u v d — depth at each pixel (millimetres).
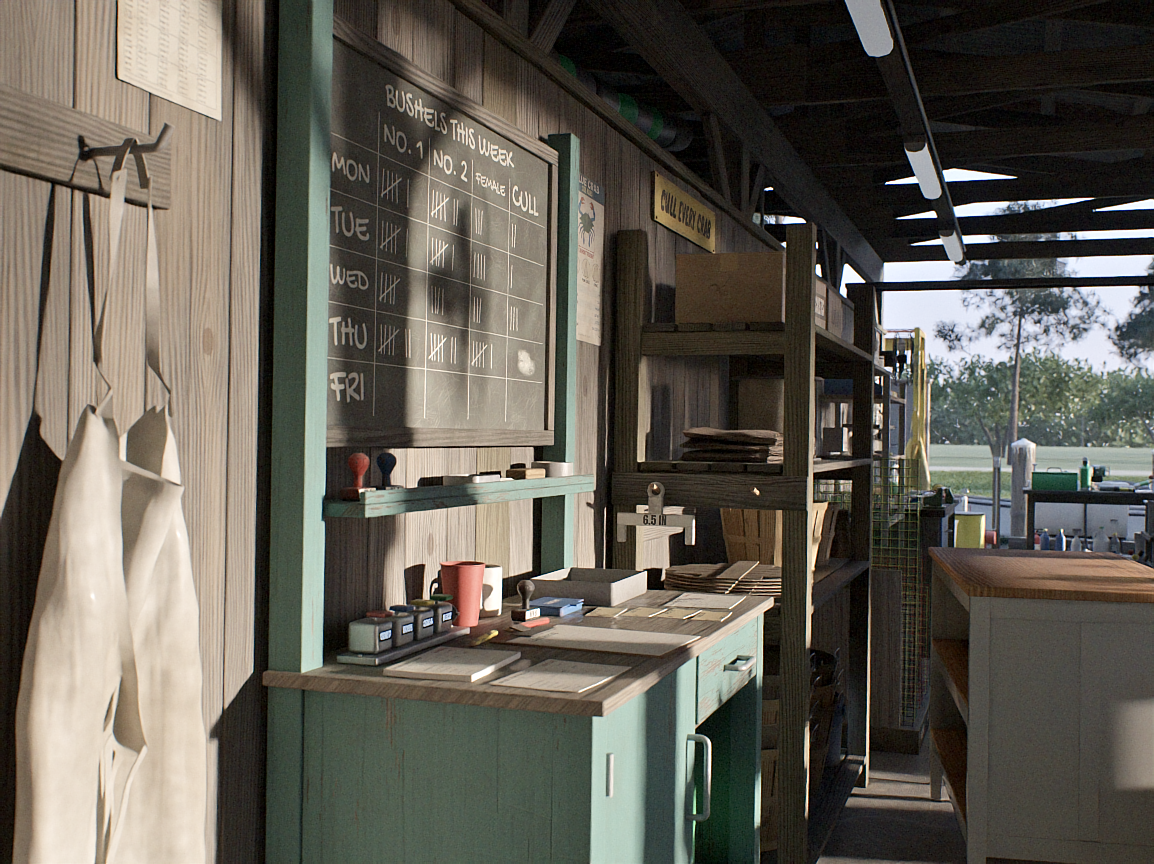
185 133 1726
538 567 3010
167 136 1489
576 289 3011
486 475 2501
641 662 2012
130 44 1612
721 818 2868
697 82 4477
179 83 1707
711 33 7685
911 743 5174
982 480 36621
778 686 3539
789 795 3329
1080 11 6337
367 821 1851
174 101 1697
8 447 1432
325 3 1920
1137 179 7430
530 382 2851
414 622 2112
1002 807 3362
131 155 1591
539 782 1762
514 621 2429
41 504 1482
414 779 1826
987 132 6478
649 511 3394
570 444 2986
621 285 3495
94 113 1557
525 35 2925
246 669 1878
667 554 4106
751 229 5225
